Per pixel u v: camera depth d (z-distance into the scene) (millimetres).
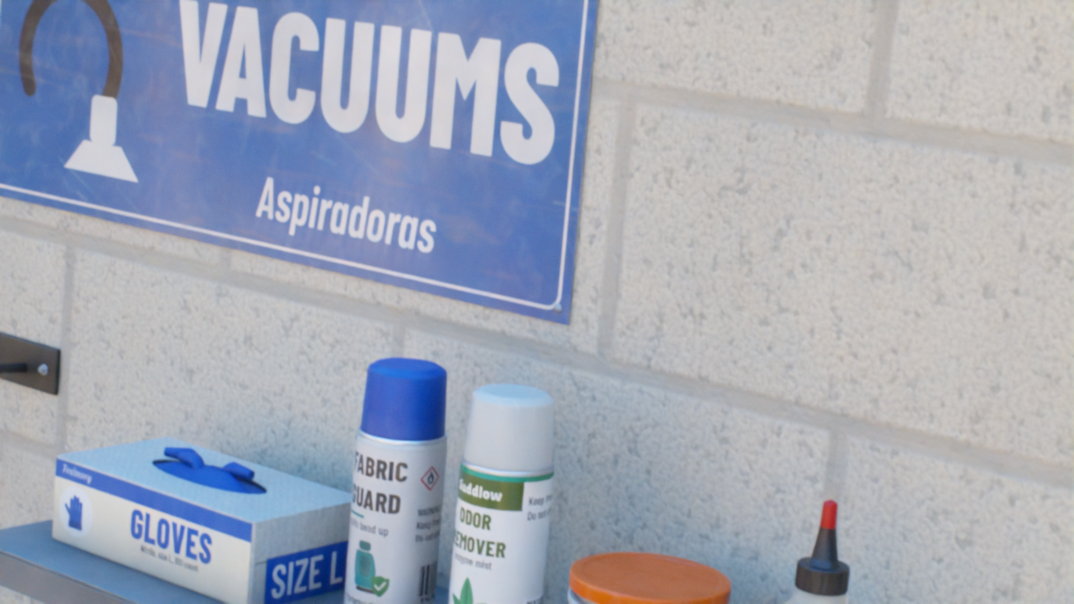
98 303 1963
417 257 1712
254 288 1834
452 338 1699
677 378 1566
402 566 1574
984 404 1414
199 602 1635
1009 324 1398
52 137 1981
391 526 1568
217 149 1845
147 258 1916
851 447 1480
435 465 1573
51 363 2002
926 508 1447
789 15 1483
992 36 1390
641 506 1596
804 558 1380
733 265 1528
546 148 1622
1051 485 1389
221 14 1829
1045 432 1389
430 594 1596
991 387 1410
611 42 1579
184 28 1859
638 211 1576
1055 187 1371
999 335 1403
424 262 1708
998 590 1419
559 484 1643
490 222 1662
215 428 1878
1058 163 1368
